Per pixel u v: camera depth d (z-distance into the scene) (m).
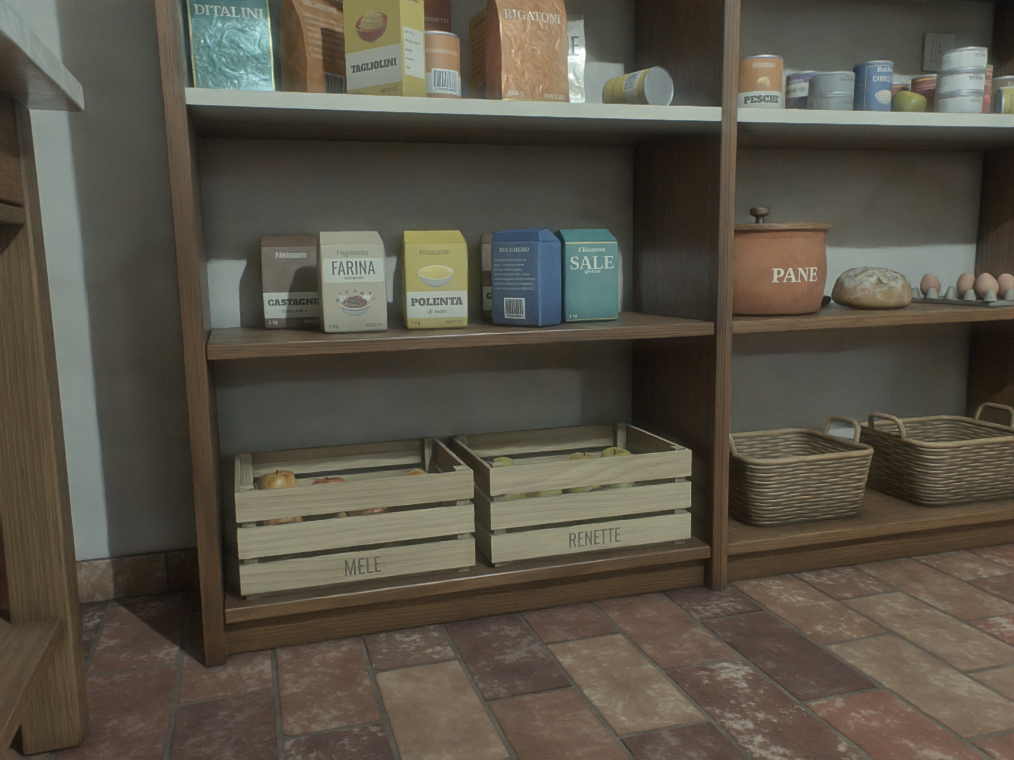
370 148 1.689
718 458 1.604
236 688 1.310
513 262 1.520
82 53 1.523
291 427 1.720
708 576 1.652
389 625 1.490
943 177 2.097
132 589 1.667
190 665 1.389
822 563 1.745
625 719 1.200
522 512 1.529
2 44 0.787
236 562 1.593
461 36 1.711
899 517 1.787
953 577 1.703
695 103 1.591
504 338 1.453
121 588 1.661
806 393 2.069
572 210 1.830
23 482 1.097
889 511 1.828
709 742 1.141
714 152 1.538
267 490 1.391
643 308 1.846
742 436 1.945
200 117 1.370
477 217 1.771
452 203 1.752
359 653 1.414
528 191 1.796
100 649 1.456
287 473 1.577
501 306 1.550
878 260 2.076
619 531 1.592
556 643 1.440
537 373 1.859
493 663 1.369
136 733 1.194
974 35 2.064
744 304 1.667
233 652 1.417
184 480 1.674
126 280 1.594
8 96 1.030
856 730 1.167
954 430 2.098
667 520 1.619
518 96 1.441
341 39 1.524
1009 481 1.892
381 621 1.485
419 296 1.499
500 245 1.535
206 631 1.370
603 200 1.848
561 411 1.888
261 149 1.631
